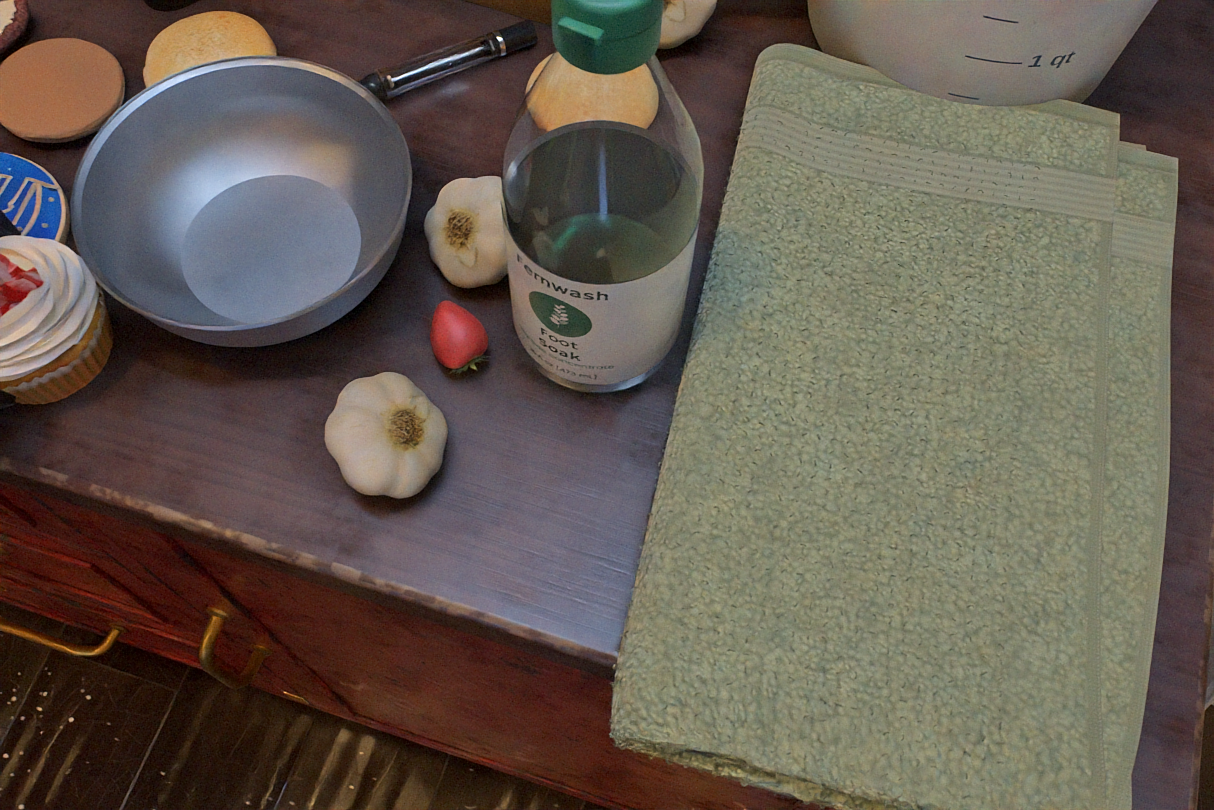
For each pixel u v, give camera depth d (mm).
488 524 442
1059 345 460
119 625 1020
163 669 1218
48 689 1205
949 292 471
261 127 504
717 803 820
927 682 399
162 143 488
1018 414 446
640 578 414
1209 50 562
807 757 388
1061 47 475
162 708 1200
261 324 422
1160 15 571
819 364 455
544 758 906
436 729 964
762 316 460
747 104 513
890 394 450
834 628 407
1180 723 415
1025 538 423
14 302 426
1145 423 450
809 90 509
